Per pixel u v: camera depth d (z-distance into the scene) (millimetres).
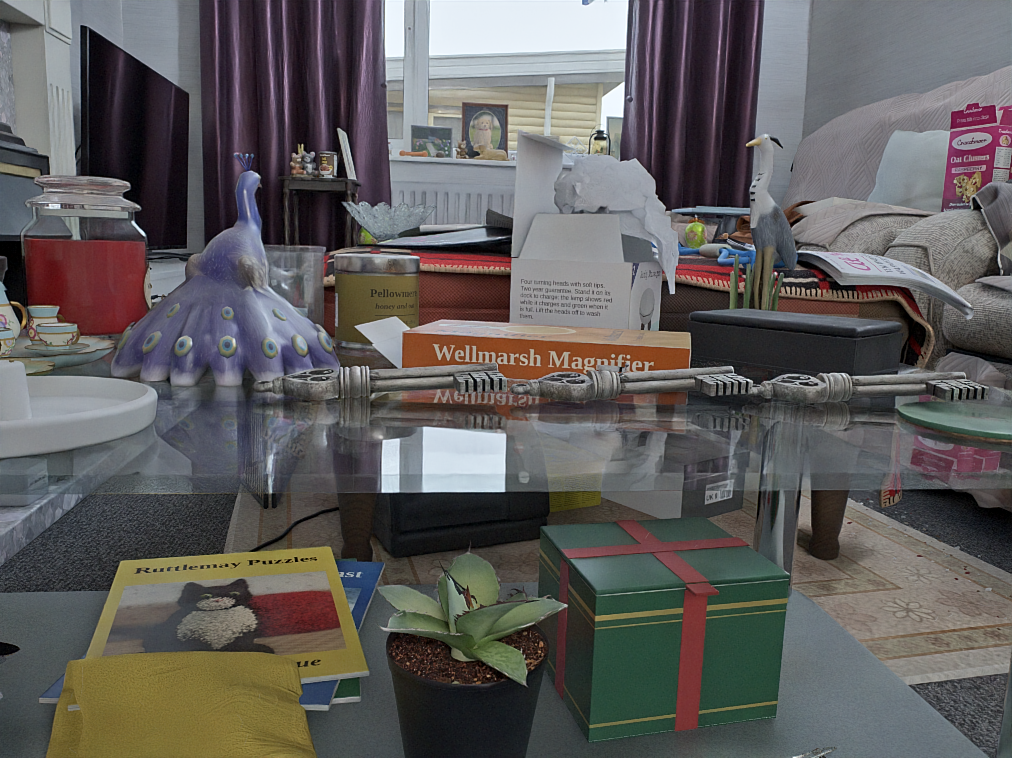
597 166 775
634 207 740
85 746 533
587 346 573
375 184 3893
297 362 547
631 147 4044
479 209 4044
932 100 2795
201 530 1392
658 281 815
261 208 3903
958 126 2024
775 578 599
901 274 1134
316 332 569
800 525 1497
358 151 3813
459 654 524
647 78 3954
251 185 587
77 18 3284
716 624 594
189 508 1500
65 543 1315
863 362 643
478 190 4019
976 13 2977
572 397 499
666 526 697
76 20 3275
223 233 568
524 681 474
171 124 3383
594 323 729
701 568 608
